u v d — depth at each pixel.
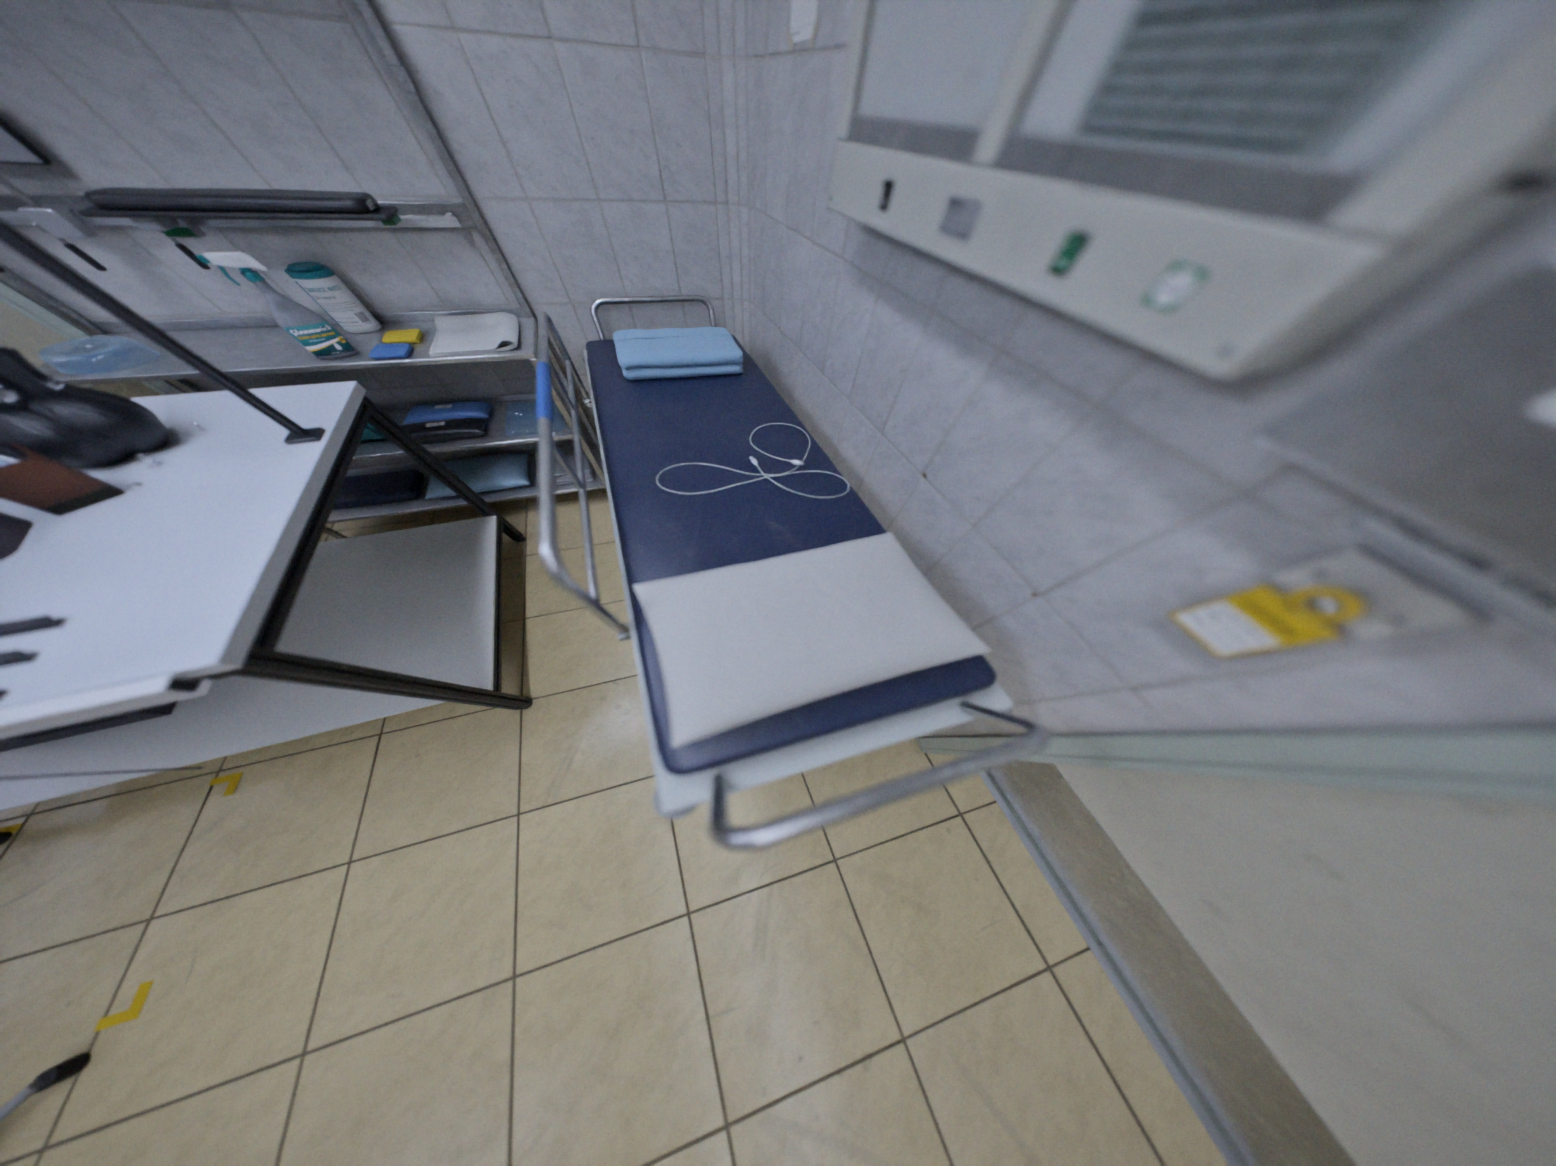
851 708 0.575
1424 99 0.200
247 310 1.147
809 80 0.751
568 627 1.454
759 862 1.035
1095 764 0.604
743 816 1.099
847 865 1.040
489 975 0.880
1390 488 0.245
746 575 0.615
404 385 1.449
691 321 1.505
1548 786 0.257
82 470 0.733
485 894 0.967
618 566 1.652
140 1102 0.750
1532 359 0.195
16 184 0.860
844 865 1.040
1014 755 0.438
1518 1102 0.416
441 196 1.040
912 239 0.533
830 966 0.916
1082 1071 0.834
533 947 0.912
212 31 0.762
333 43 0.805
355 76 0.846
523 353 1.158
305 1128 0.741
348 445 0.906
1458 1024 0.439
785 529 0.809
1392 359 0.230
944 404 0.683
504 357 1.153
